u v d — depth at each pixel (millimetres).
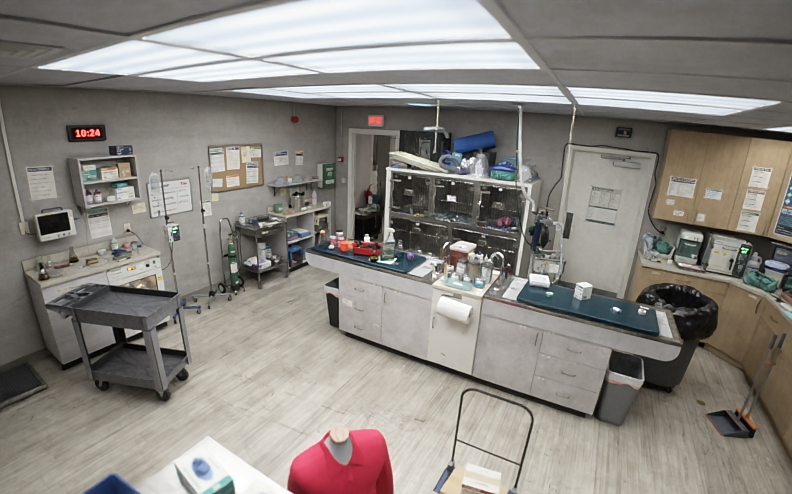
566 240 5232
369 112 6169
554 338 2943
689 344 3082
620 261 4939
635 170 4582
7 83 2632
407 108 5826
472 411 3078
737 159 3706
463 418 2996
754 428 2715
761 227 3736
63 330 3023
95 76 2500
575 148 4798
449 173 5007
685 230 4195
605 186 4808
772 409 2880
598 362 2812
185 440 2563
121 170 3478
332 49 1560
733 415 2914
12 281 2944
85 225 3423
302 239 5832
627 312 2863
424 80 2501
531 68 1725
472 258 3505
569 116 4743
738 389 3367
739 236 4066
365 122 6254
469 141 5102
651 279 4203
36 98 2854
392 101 4767
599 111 3798
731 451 2625
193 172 4382
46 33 1179
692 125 4089
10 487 2001
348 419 2922
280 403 3037
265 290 5102
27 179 2920
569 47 1260
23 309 3051
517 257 4751
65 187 3203
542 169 5084
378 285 3674
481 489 1880
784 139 3667
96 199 3312
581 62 1487
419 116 5764
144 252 3659
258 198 5376
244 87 3490
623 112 3567
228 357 3585
